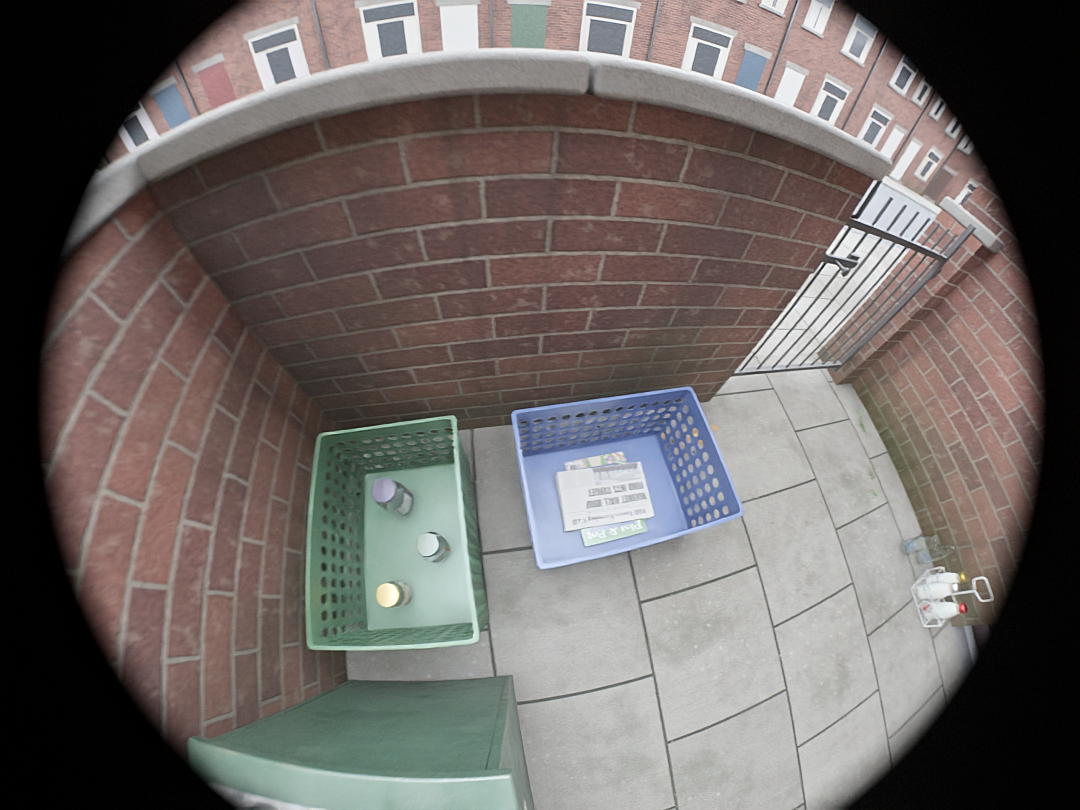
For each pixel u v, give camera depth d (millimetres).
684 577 885
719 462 782
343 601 790
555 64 280
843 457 1119
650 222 528
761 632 782
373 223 449
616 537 931
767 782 516
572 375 927
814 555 906
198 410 407
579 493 988
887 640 706
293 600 575
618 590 865
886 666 655
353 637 644
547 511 980
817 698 642
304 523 697
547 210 489
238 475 494
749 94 307
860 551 901
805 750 553
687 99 320
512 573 881
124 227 231
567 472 1023
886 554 885
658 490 1029
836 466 1095
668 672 736
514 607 831
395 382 823
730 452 1115
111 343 237
